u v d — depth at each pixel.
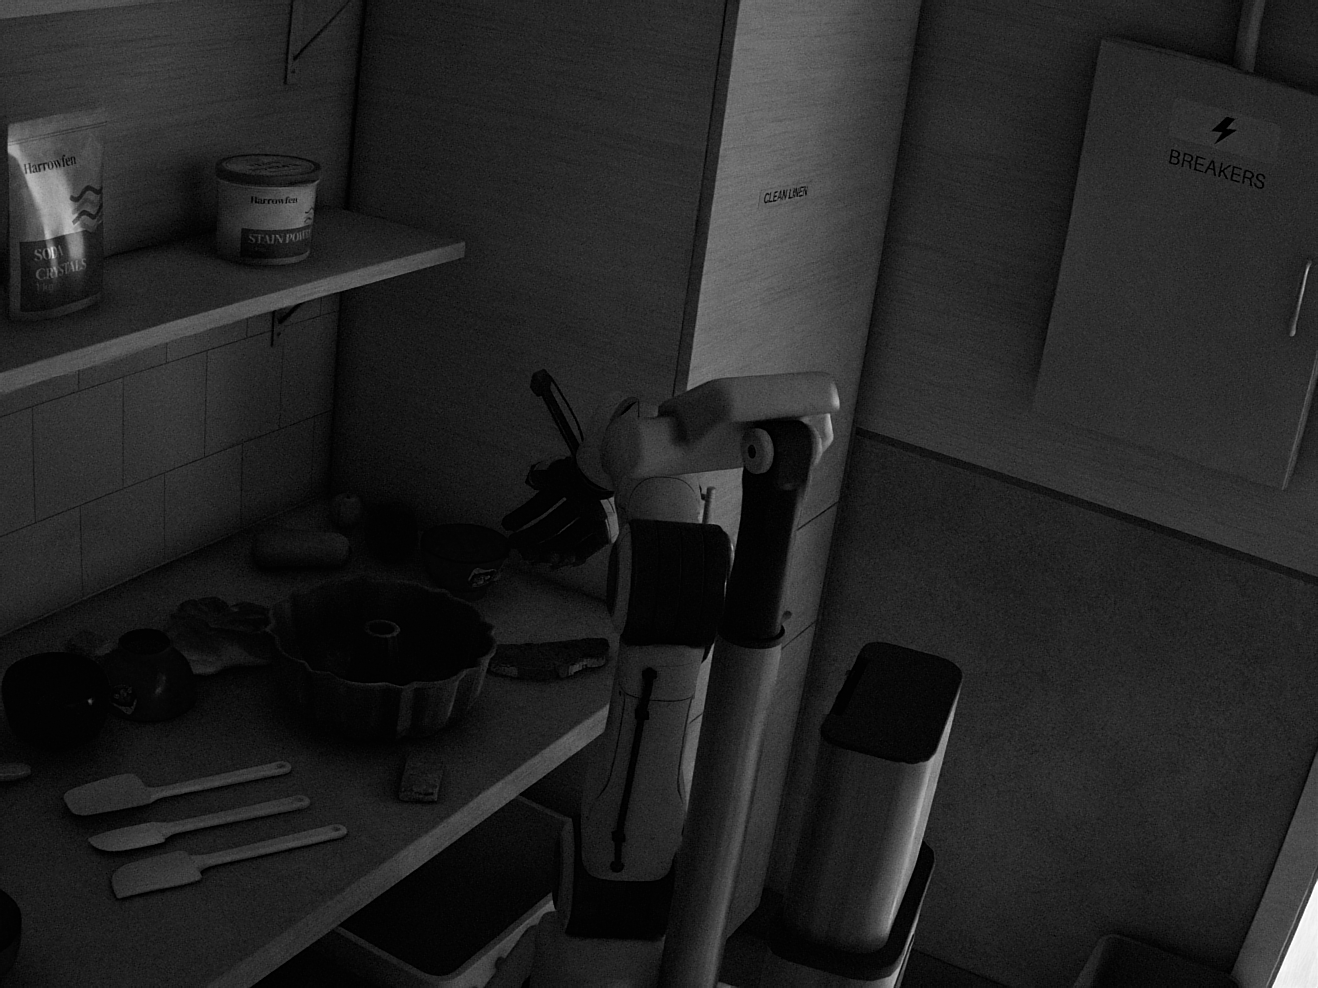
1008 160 2.304
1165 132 2.073
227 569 2.074
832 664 2.709
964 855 2.678
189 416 2.027
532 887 2.270
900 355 2.487
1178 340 2.150
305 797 1.615
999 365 2.406
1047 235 2.307
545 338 2.069
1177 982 2.494
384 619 1.905
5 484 1.770
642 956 1.516
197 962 1.357
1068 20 2.192
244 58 1.912
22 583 1.840
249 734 1.720
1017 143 2.289
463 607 1.872
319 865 1.522
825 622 2.693
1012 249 2.342
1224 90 2.012
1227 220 2.063
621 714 1.383
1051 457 2.404
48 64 1.637
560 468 1.841
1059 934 2.622
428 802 1.651
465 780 1.699
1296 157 1.986
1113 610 2.417
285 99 2.005
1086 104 2.216
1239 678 2.335
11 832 1.481
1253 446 2.133
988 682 2.565
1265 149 2.006
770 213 2.041
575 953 1.516
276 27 1.943
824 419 1.256
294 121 2.035
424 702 1.701
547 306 2.053
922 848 1.527
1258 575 2.277
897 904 1.382
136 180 1.820
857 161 2.245
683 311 1.954
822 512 2.554
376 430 2.263
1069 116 2.235
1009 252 2.346
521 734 1.801
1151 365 2.181
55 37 1.632
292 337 2.164
